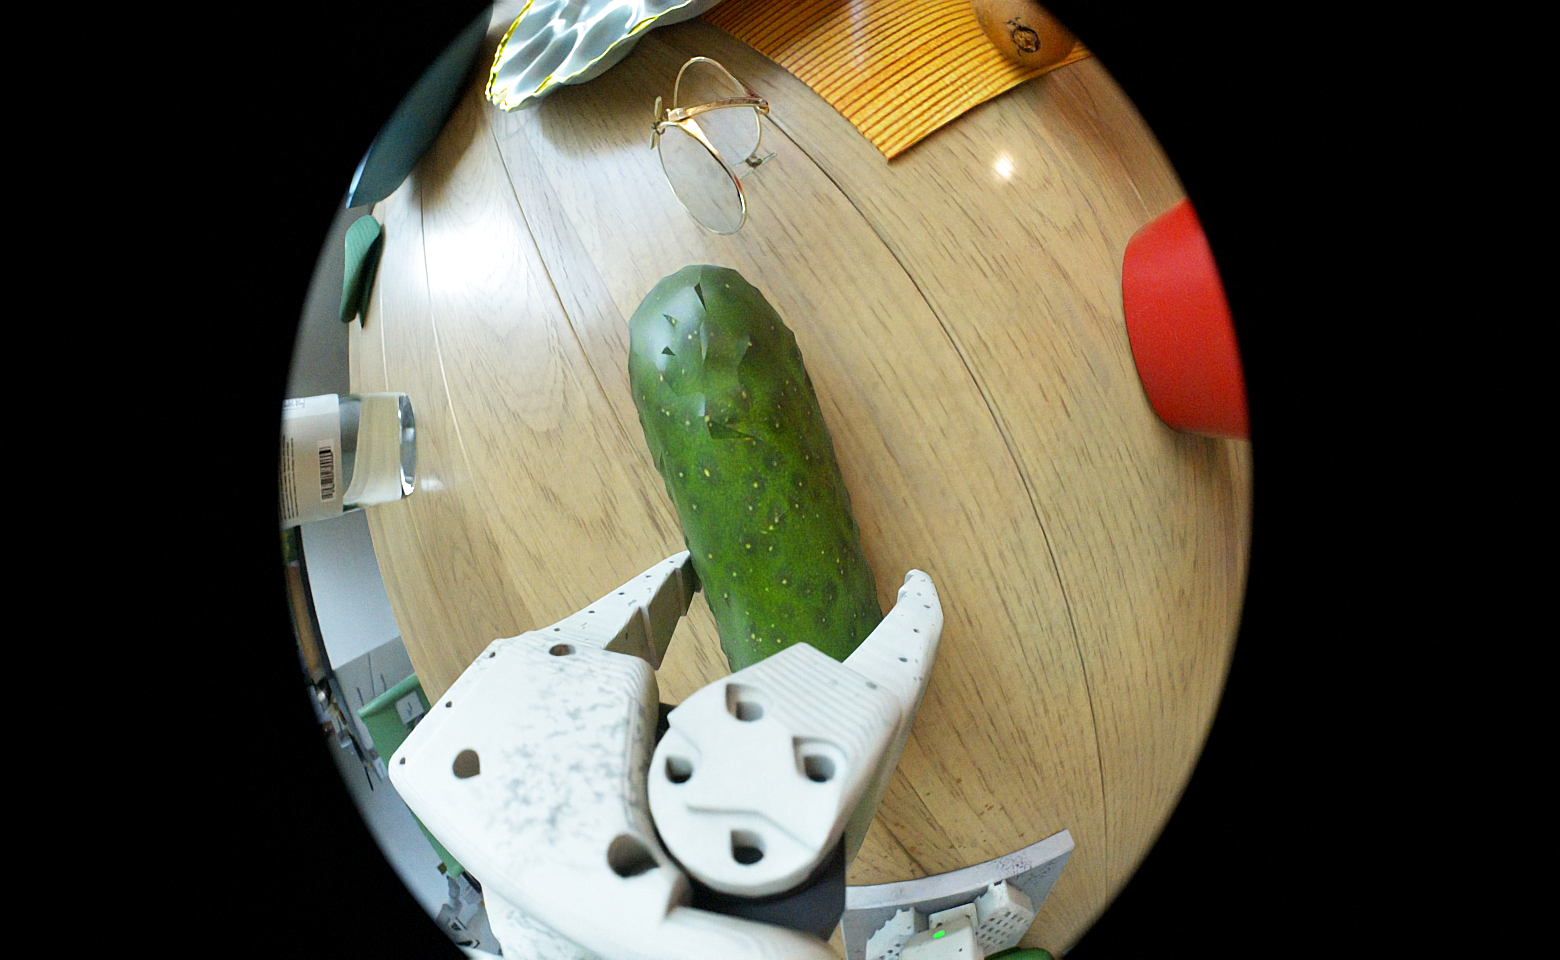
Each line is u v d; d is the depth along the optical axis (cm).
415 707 107.9
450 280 15.4
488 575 16.7
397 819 120.7
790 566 7.3
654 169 11.4
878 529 11.3
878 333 10.5
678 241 11.6
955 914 10.2
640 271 12.1
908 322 10.2
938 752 11.7
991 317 9.5
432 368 16.6
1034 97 7.1
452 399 16.1
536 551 15.1
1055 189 7.8
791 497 7.3
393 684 70.7
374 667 52.9
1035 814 10.7
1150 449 8.1
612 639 6.3
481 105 13.7
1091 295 8.2
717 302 7.3
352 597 47.0
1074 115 6.5
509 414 14.6
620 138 11.5
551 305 13.3
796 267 10.8
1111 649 9.3
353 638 42.9
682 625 13.4
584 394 13.3
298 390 27.3
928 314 10.0
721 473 7.2
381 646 52.2
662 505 13.0
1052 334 8.9
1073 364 8.8
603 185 12.0
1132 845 8.5
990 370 9.8
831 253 10.5
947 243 9.5
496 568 16.3
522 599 16.0
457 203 14.8
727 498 7.3
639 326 7.7
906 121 8.8
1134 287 6.6
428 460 17.7
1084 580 9.5
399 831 114.6
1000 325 9.4
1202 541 7.1
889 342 10.5
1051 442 9.4
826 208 10.3
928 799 12.0
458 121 14.6
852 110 9.2
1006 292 9.2
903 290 10.1
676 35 10.1
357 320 24.1
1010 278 9.1
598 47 9.5
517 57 9.7
